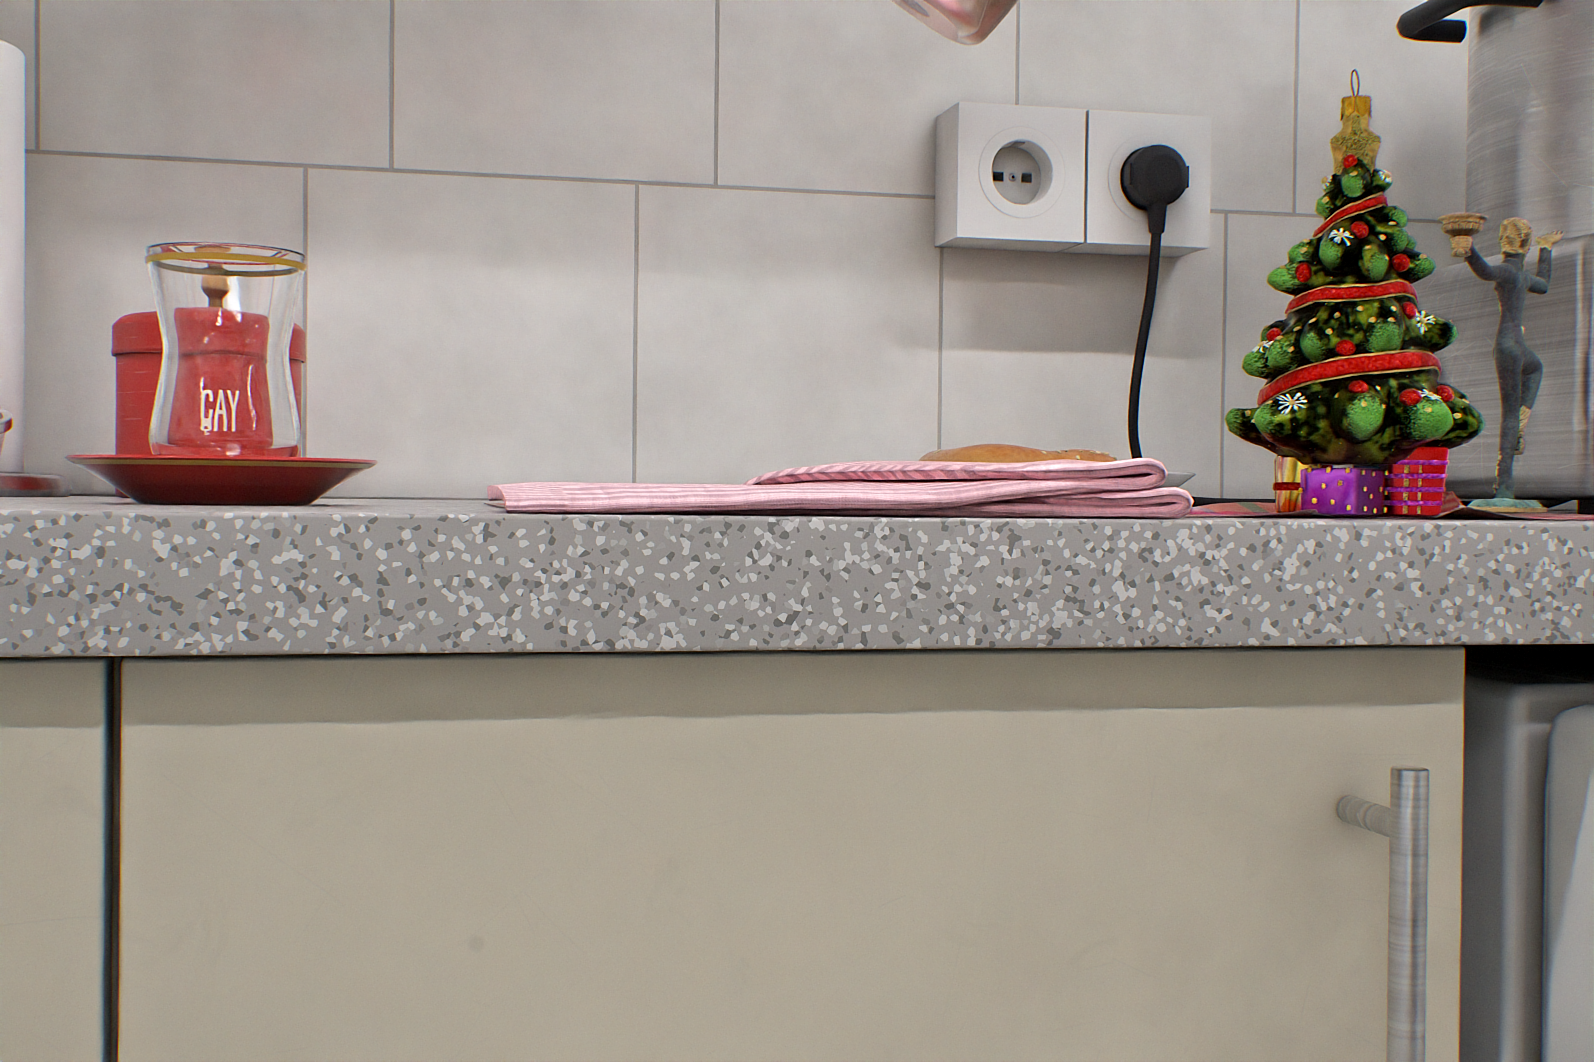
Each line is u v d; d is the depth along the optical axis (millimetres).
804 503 539
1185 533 559
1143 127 1137
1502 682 664
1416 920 575
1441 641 580
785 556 531
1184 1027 606
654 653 565
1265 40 1207
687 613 525
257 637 499
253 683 537
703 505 532
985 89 1164
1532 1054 653
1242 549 564
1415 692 623
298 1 1069
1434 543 579
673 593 524
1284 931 613
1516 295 898
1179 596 559
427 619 509
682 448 1125
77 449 1046
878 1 1147
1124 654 599
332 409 1078
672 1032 567
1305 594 569
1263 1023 612
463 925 552
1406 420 627
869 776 580
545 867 557
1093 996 598
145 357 929
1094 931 598
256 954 539
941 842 586
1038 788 593
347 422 1080
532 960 557
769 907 573
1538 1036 654
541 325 1104
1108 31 1182
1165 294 1195
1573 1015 616
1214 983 608
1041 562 549
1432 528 578
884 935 582
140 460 635
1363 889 620
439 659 549
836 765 577
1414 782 574
